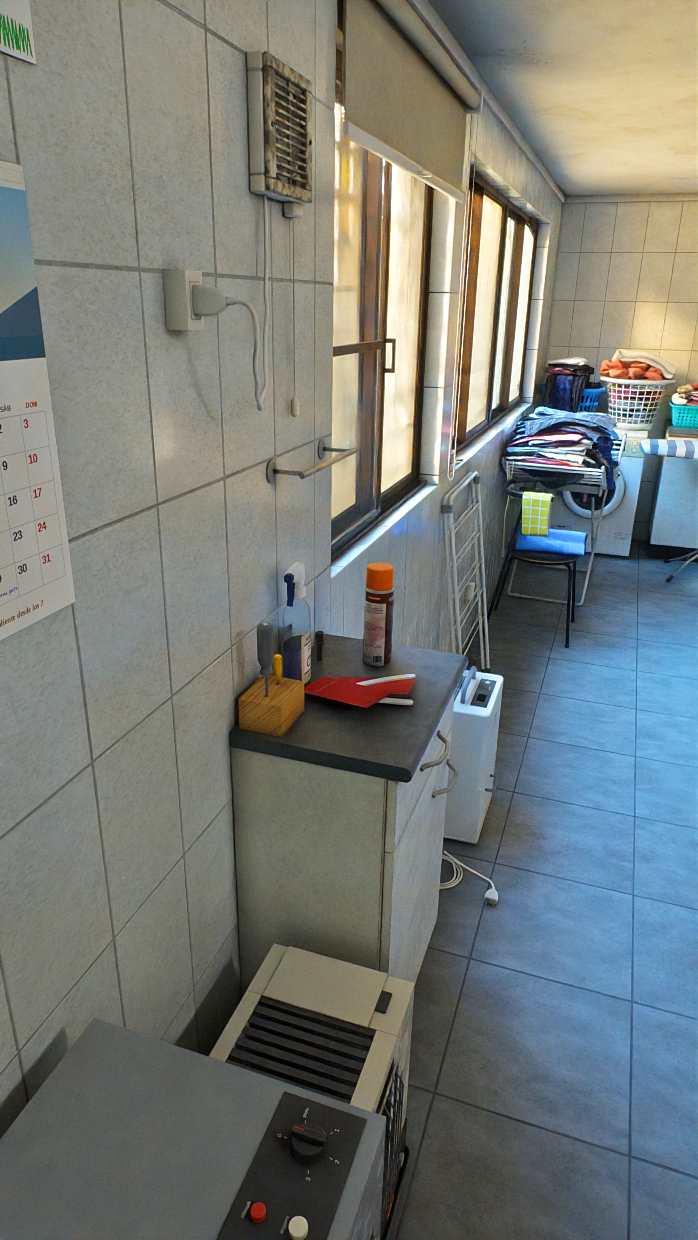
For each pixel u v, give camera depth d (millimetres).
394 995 1415
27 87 782
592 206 5266
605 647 4056
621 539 5449
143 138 966
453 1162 1611
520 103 2872
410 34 1739
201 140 1088
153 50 961
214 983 1545
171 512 1149
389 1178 1322
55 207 841
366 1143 896
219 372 1228
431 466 2832
